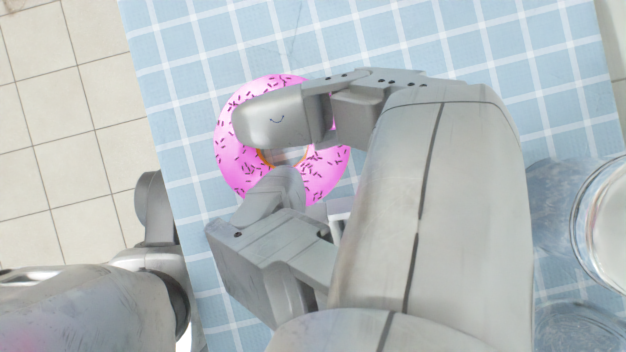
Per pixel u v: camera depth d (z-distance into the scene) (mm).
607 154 327
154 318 334
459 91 110
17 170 1244
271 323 119
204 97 335
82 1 1213
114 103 1225
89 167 1237
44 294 245
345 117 149
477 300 68
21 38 1224
